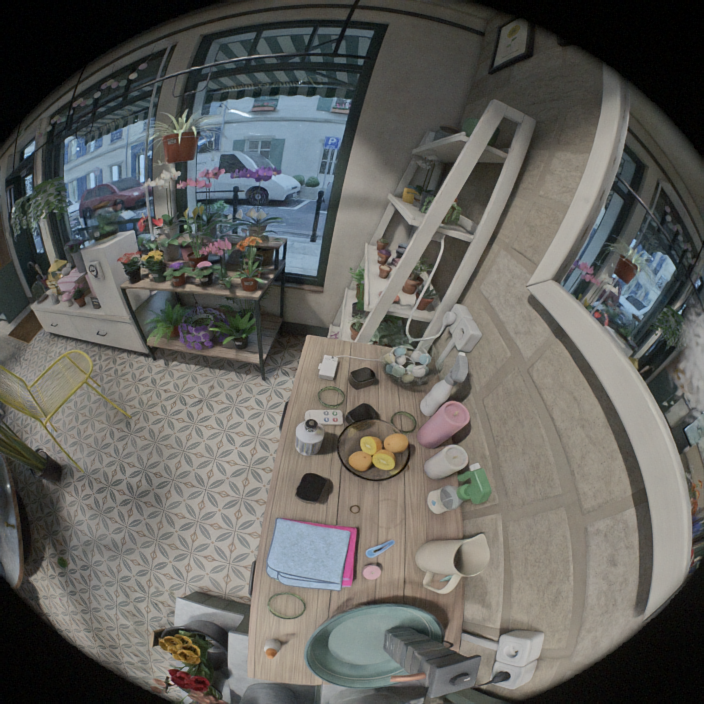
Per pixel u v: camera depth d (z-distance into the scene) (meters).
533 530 0.291
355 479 0.533
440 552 0.341
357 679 0.120
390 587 0.345
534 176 0.385
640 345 0.184
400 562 0.393
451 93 0.588
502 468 0.448
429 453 0.611
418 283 0.914
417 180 1.066
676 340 0.121
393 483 0.538
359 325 1.246
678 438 0.098
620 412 0.195
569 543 0.203
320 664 0.157
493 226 0.554
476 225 0.636
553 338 0.386
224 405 1.442
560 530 0.236
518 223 0.488
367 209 1.234
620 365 0.208
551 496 0.293
